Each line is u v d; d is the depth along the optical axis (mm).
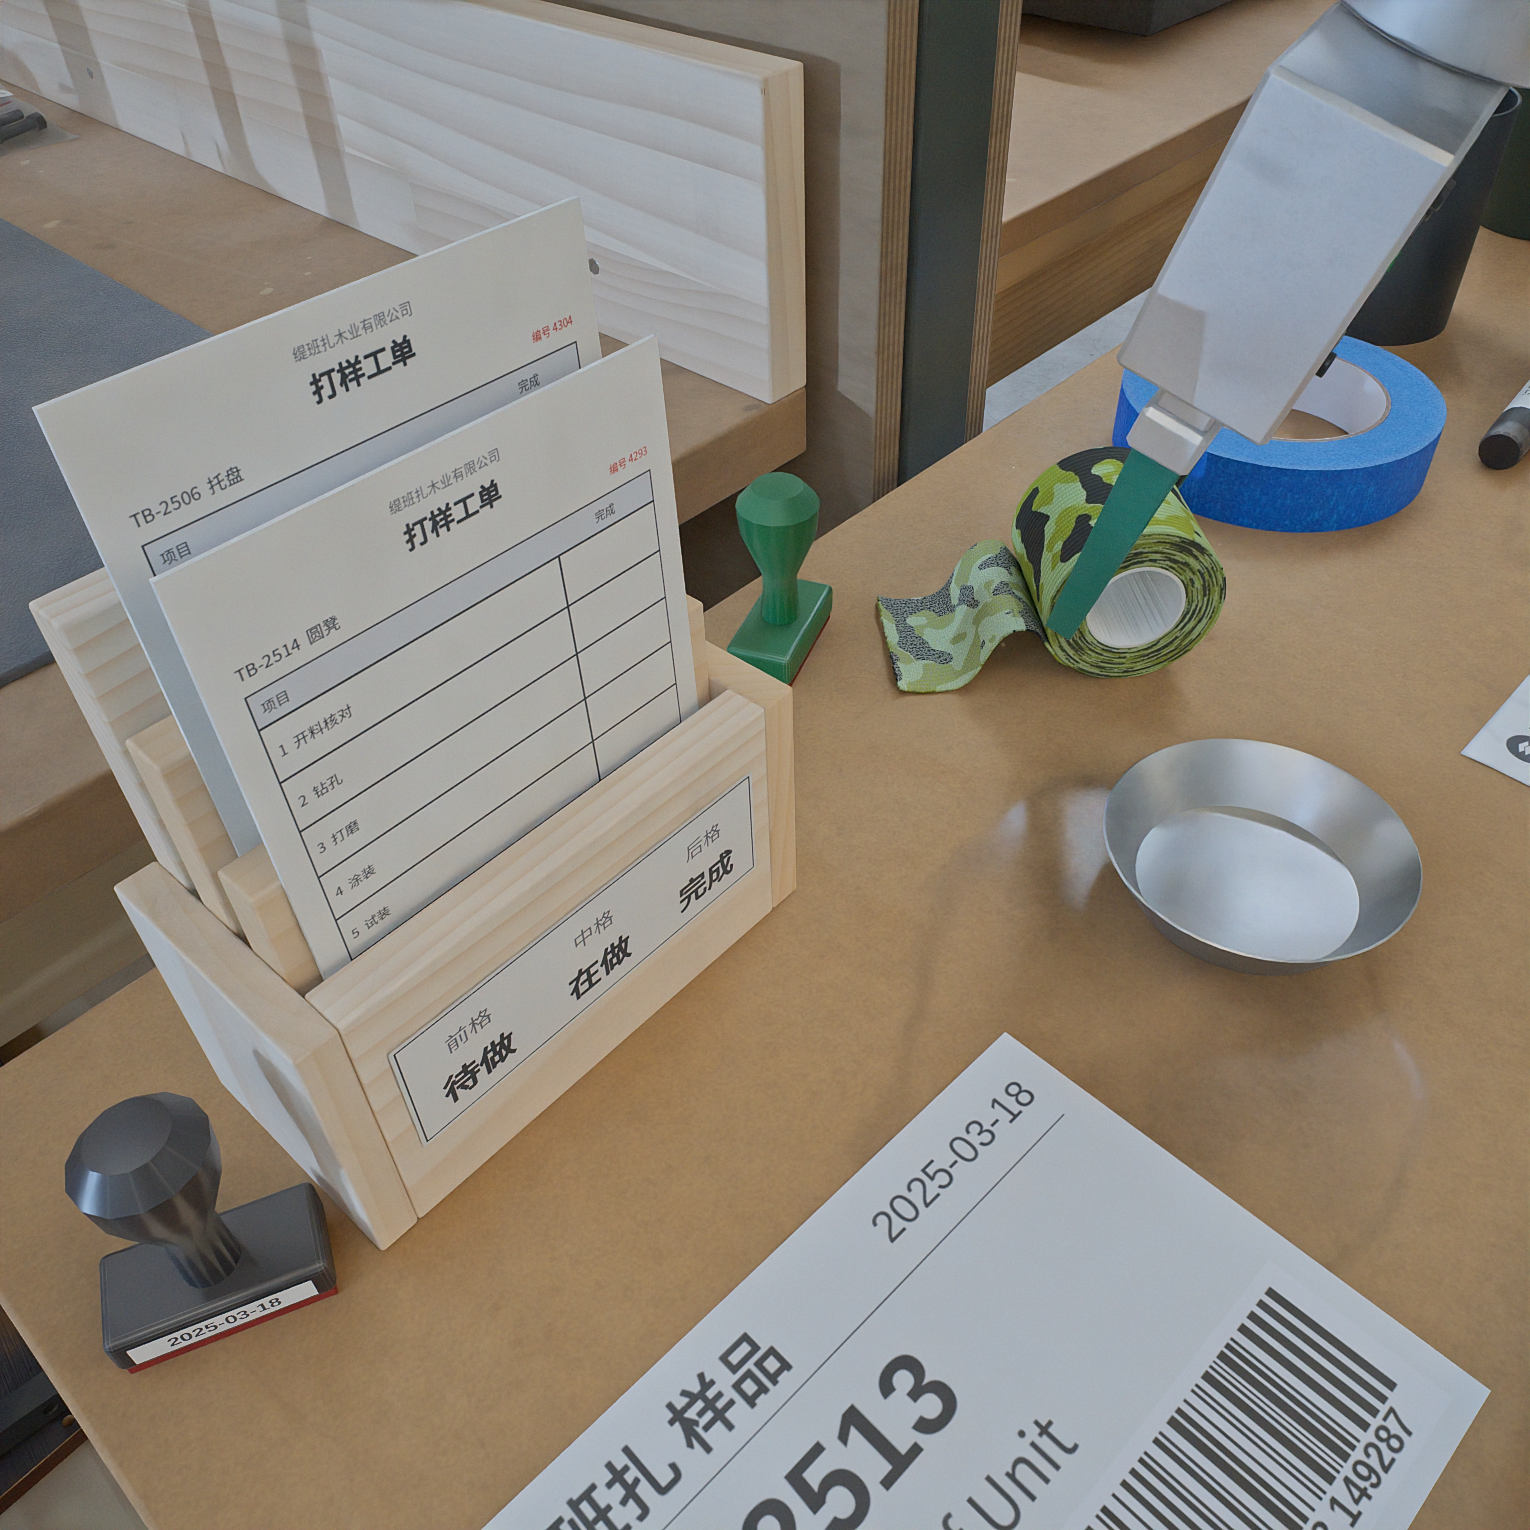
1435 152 240
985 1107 306
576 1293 277
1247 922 343
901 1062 316
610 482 257
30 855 365
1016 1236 282
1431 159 240
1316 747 394
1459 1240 280
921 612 447
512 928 267
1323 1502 243
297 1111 260
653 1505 246
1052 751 396
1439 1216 284
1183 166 704
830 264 500
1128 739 399
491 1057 281
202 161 738
